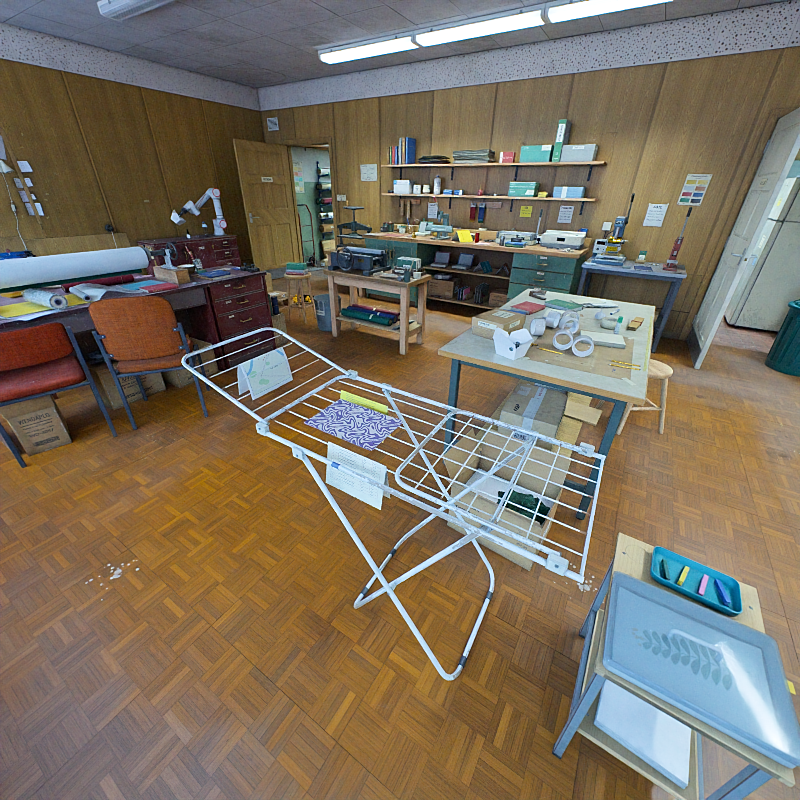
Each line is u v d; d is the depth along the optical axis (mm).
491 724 1156
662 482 2138
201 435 2463
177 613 1439
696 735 999
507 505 1686
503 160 4293
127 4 3030
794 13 2950
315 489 2041
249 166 5643
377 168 5356
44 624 1394
